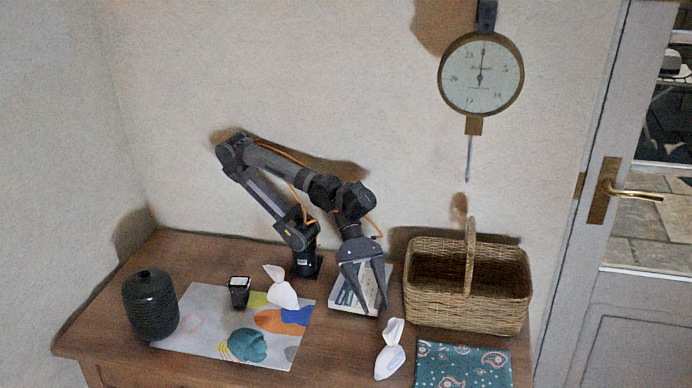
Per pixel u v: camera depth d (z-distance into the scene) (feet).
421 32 4.014
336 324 4.440
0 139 3.733
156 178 5.348
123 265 5.304
